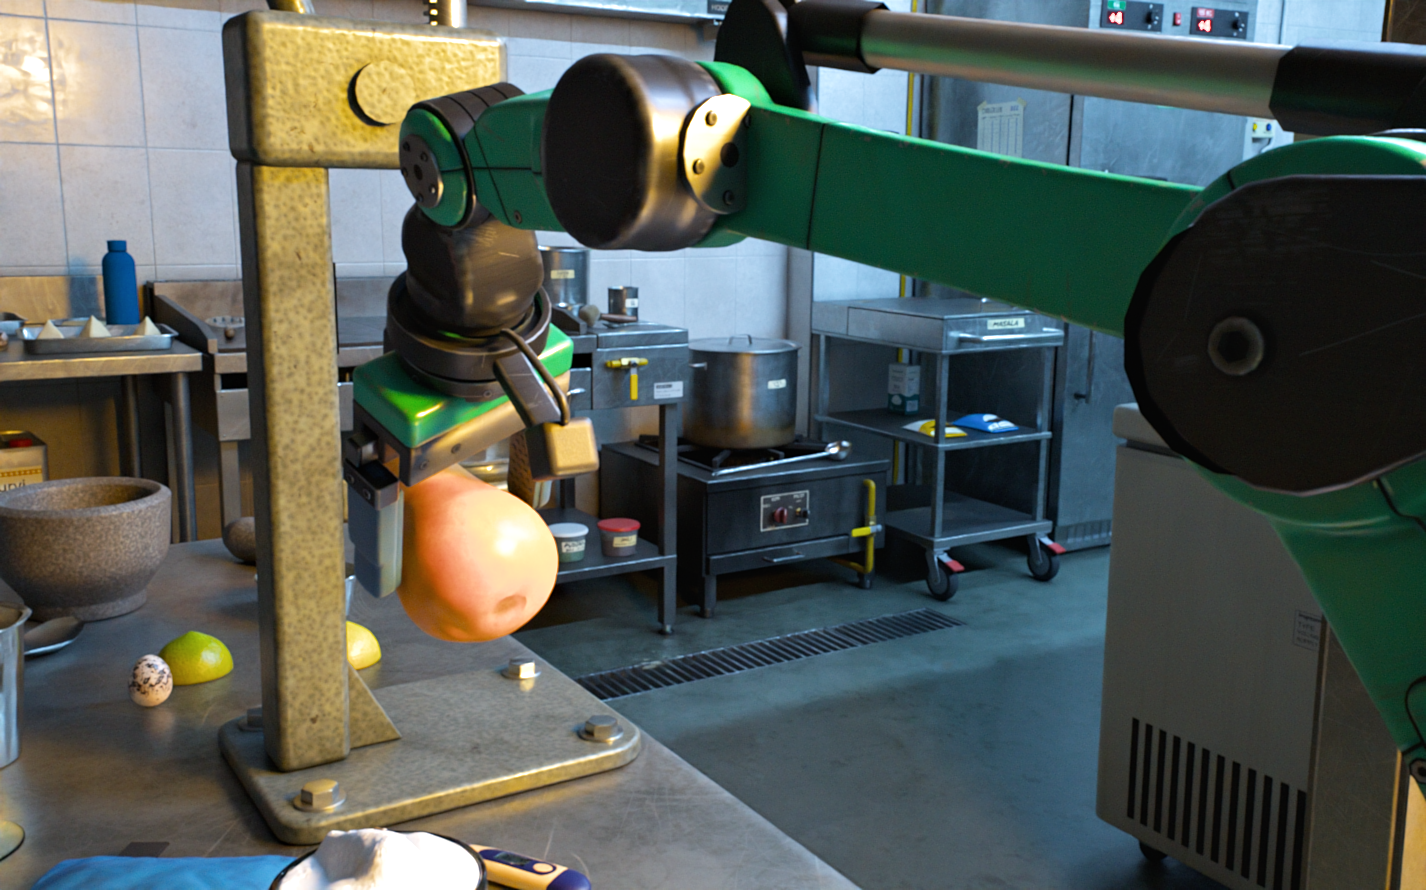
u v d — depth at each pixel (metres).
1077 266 0.285
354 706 0.803
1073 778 2.919
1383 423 0.190
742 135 0.357
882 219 0.325
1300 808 2.200
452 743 0.816
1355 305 0.191
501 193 0.417
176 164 3.616
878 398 4.793
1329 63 0.274
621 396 3.543
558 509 4.262
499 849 0.698
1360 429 0.192
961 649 3.706
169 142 3.599
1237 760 2.293
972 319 4.040
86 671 0.973
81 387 3.580
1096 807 2.578
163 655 0.953
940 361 4.042
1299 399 0.198
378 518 0.511
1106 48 0.313
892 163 0.321
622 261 4.343
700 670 3.551
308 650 0.768
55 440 3.568
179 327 3.296
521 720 0.851
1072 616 4.006
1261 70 0.286
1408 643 0.217
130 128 3.547
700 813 0.760
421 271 0.473
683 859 0.709
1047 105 4.349
